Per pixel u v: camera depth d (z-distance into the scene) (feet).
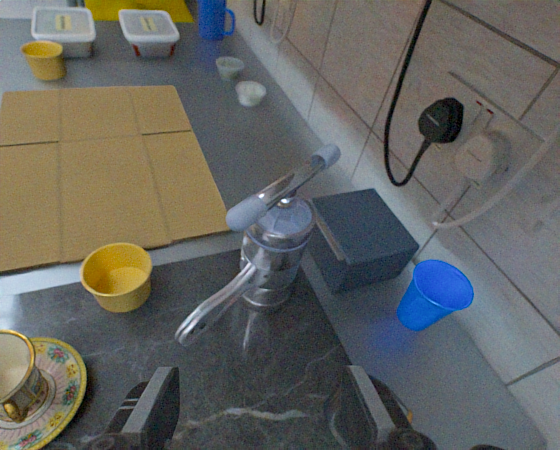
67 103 2.190
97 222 1.618
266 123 2.416
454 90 1.381
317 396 1.268
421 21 1.416
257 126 2.375
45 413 1.092
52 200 1.664
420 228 1.729
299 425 1.197
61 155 1.876
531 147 1.159
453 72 1.400
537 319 1.277
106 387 1.187
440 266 1.436
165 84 2.560
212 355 1.309
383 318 1.533
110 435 0.302
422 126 1.458
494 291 1.418
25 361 1.056
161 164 1.945
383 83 1.773
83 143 1.965
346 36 1.972
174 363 1.270
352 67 1.975
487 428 1.291
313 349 1.383
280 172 2.089
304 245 1.190
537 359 1.306
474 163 1.271
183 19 3.704
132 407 0.366
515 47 1.171
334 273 1.514
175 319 1.381
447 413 1.305
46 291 1.379
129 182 1.817
